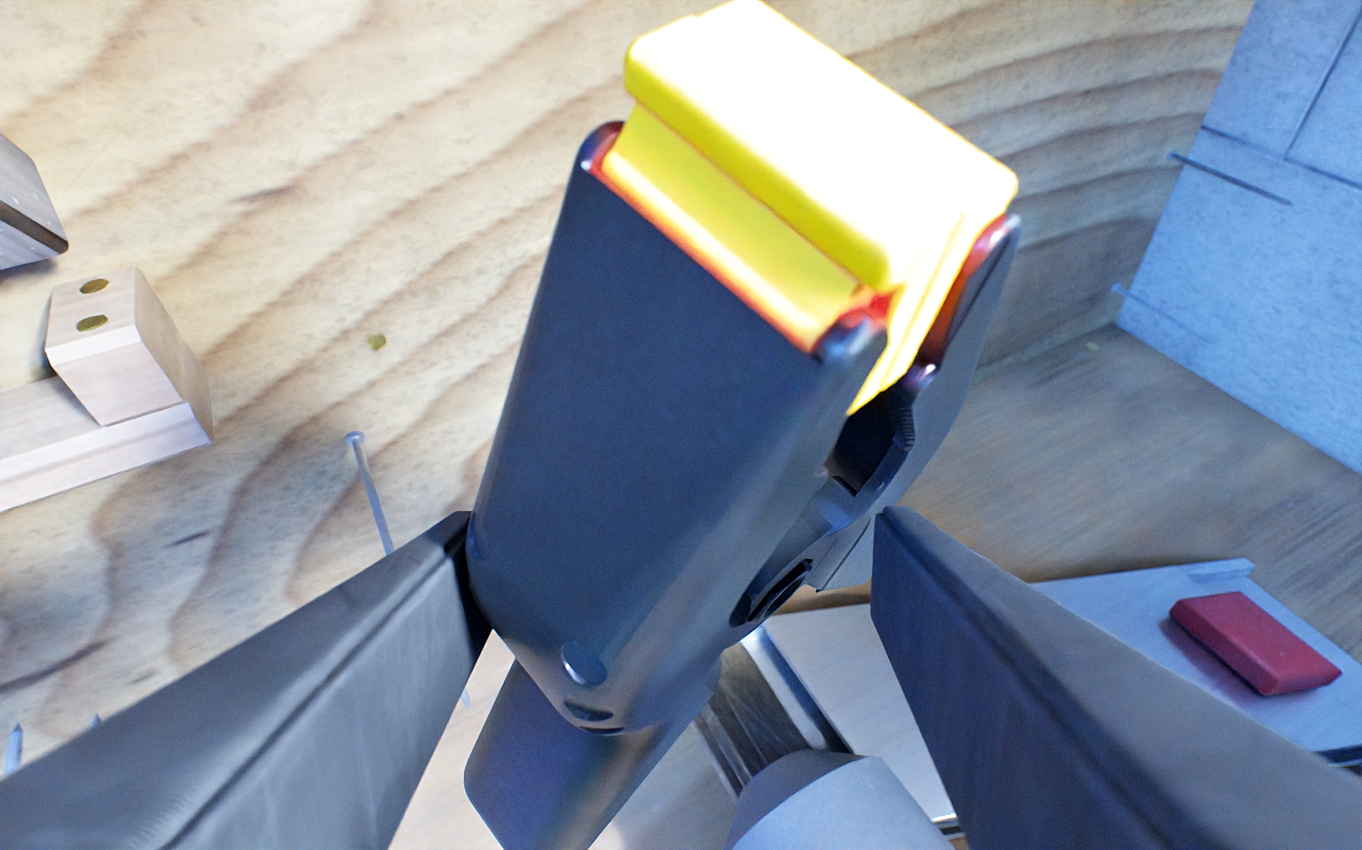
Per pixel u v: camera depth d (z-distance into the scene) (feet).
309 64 0.785
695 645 0.249
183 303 0.866
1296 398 1.689
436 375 1.089
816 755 0.956
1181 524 1.497
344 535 1.185
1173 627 1.202
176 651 1.163
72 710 1.135
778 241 0.164
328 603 0.225
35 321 0.805
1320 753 1.064
